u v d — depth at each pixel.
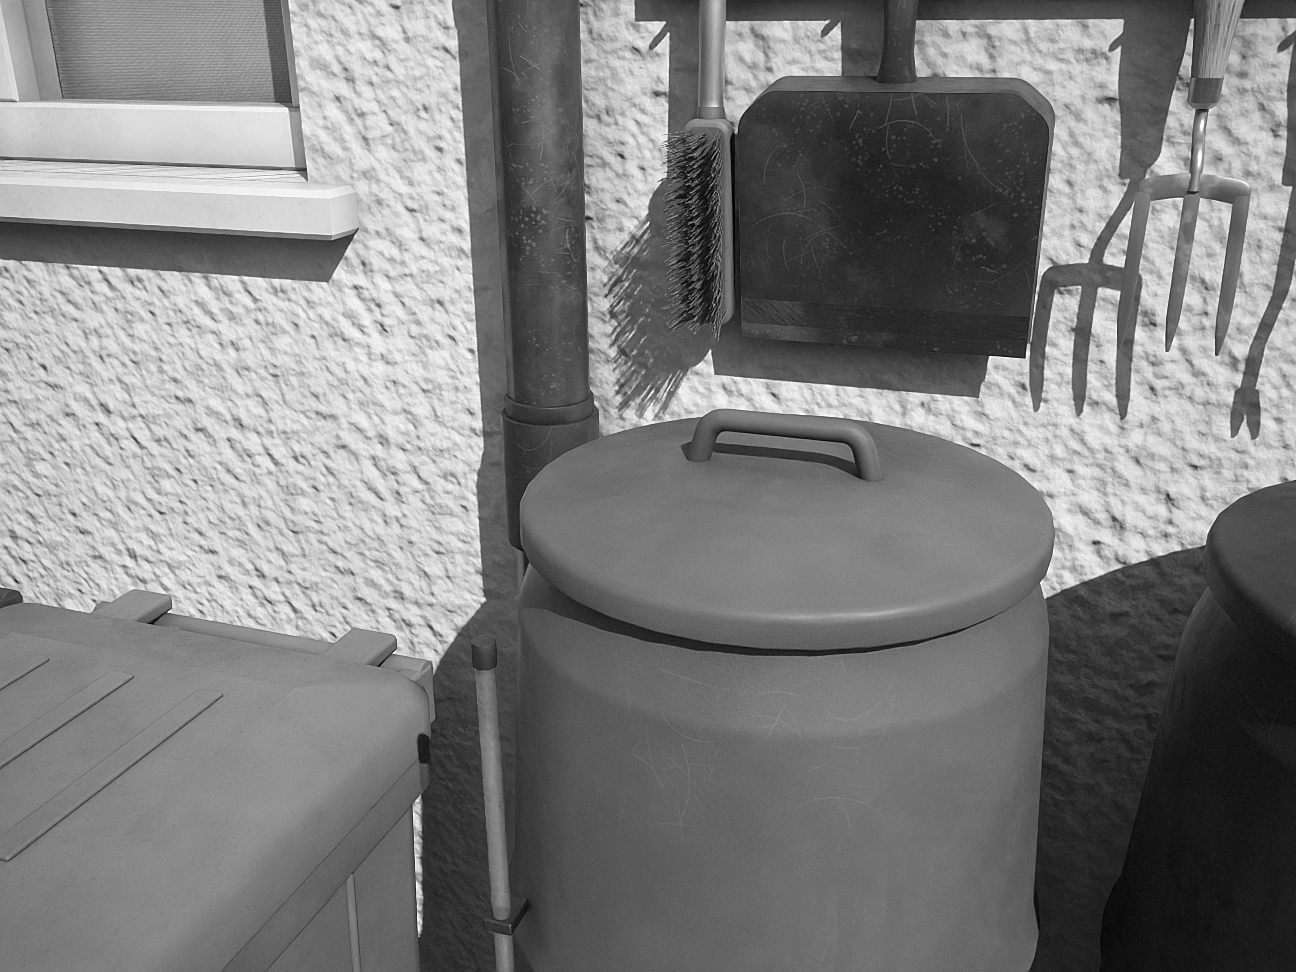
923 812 0.693
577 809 0.743
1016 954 0.804
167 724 0.931
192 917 0.768
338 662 1.049
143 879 0.779
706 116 0.916
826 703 0.661
